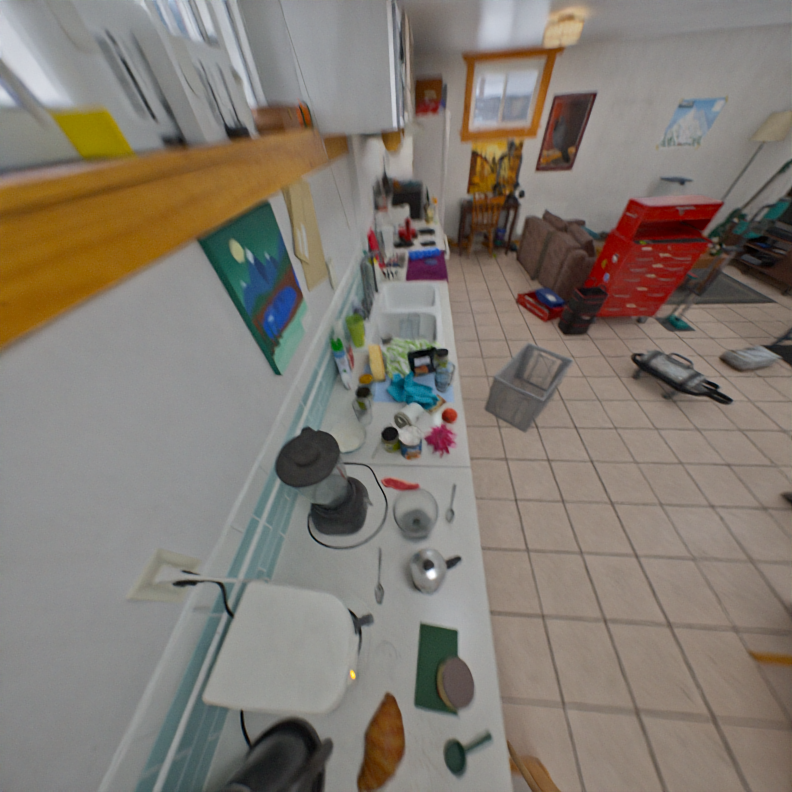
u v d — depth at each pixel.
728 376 2.406
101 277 0.335
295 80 0.892
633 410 2.203
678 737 1.079
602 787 1.010
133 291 0.389
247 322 0.633
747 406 2.170
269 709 0.407
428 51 3.006
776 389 2.275
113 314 0.364
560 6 1.872
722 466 1.839
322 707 0.405
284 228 0.810
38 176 0.267
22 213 0.268
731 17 2.534
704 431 2.033
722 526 1.588
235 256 0.572
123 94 0.438
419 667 0.606
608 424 2.122
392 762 0.495
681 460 1.884
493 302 3.521
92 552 0.344
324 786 0.510
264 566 0.709
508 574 1.482
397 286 1.946
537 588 1.433
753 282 3.522
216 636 0.542
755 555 1.482
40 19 0.346
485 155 3.973
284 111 0.758
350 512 0.740
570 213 4.483
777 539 1.528
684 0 1.946
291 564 0.768
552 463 1.920
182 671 0.465
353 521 0.750
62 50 0.365
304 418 0.930
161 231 0.411
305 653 0.447
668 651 1.246
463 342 2.959
